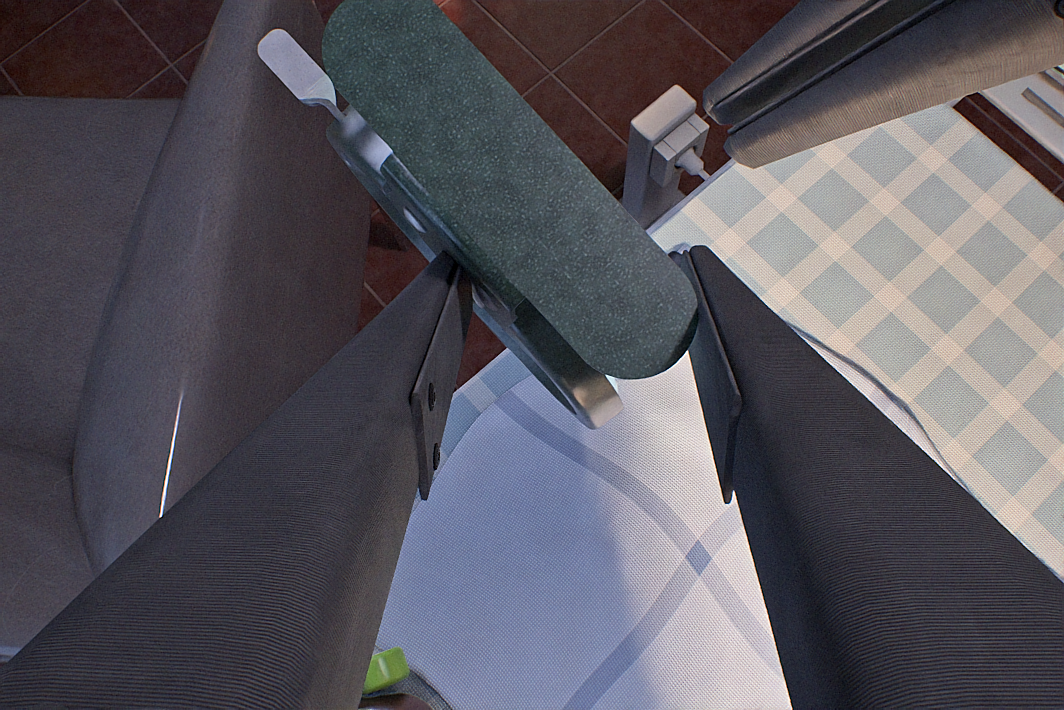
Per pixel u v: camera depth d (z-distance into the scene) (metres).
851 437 0.092
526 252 0.131
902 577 0.072
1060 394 0.510
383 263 1.518
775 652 0.476
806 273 0.540
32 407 0.957
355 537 0.082
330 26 0.133
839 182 0.557
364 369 0.109
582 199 0.132
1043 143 0.571
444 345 0.124
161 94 1.645
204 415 0.720
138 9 1.708
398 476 0.097
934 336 0.524
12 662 0.066
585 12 1.648
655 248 0.131
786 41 0.146
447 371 0.127
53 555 0.698
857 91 0.140
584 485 0.508
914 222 0.546
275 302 0.847
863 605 0.070
